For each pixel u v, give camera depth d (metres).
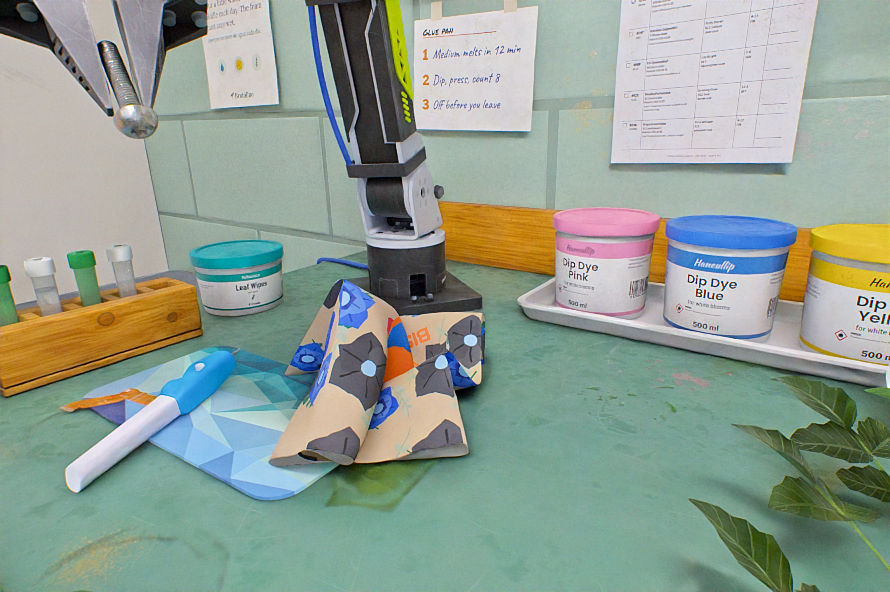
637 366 0.491
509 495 0.328
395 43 0.528
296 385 0.464
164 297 0.551
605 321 0.548
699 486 0.333
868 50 0.540
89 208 1.288
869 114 0.552
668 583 0.266
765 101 0.589
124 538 0.305
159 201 1.394
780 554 0.223
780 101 0.581
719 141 0.622
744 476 0.342
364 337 0.378
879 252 0.429
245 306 0.642
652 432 0.390
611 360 0.504
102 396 0.456
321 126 0.996
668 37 0.628
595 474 0.346
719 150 0.624
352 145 0.588
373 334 0.383
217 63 1.105
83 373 0.507
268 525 0.310
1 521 0.322
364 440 0.373
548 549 0.287
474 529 0.302
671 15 0.621
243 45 1.047
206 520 0.315
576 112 0.717
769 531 0.298
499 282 0.751
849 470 0.298
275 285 0.664
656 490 0.330
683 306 0.531
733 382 0.459
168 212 1.387
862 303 0.447
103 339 0.514
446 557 0.284
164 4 0.237
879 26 0.532
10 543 0.305
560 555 0.284
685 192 0.665
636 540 0.293
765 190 0.617
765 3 0.571
